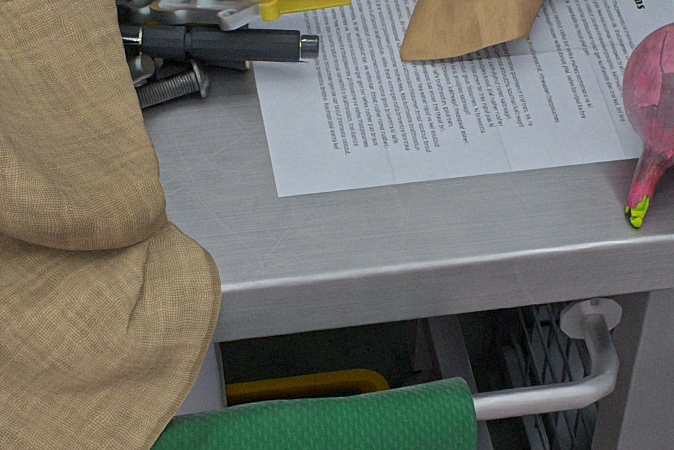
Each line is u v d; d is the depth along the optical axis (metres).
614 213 0.897
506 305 0.903
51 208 0.828
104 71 0.902
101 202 0.842
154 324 0.854
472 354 1.940
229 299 0.866
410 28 0.980
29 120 0.863
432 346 1.731
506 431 1.872
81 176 0.851
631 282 0.905
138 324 0.850
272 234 0.885
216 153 0.923
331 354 1.939
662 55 0.878
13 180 0.818
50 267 0.865
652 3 1.005
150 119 0.940
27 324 0.850
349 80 0.960
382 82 0.960
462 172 0.915
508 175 0.914
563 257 0.883
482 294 0.894
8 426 0.871
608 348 0.927
